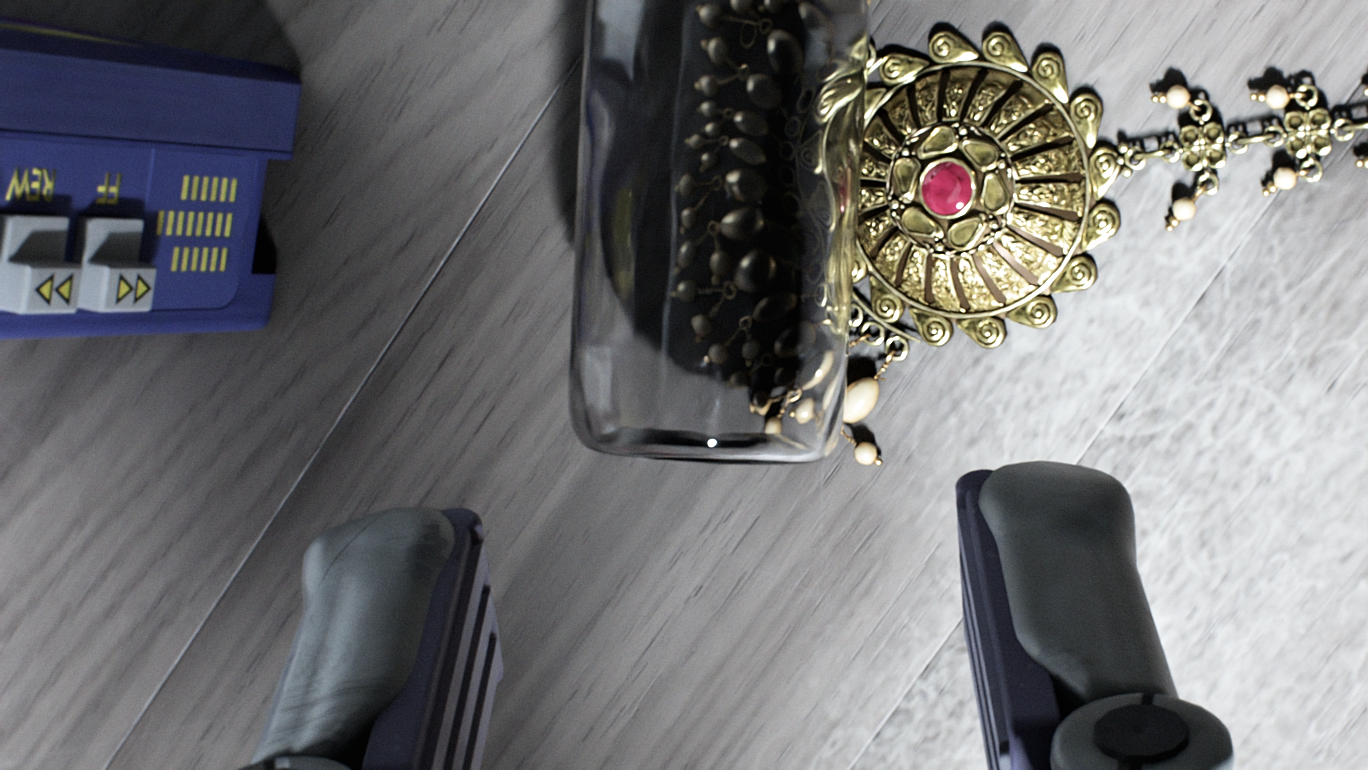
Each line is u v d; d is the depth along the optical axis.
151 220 0.421
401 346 0.452
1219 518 0.407
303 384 0.458
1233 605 0.407
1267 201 0.403
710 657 0.436
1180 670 0.410
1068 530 0.212
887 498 0.425
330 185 0.455
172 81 0.419
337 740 0.194
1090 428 0.413
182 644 0.468
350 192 0.454
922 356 0.422
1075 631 0.199
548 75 0.441
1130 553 0.212
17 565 0.478
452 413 0.449
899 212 0.413
